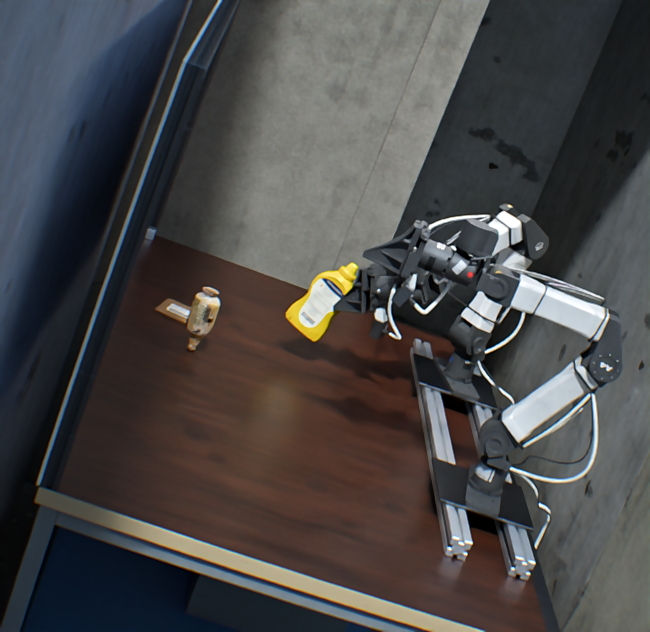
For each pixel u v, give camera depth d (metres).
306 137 3.906
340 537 2.566
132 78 2.897
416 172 3.952
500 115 6.792
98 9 1.959
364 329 3.726
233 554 2.361
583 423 4.926
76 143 2.314
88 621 3.153
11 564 3.658
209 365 3.083
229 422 2.847
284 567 2.380
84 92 2.163
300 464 2.794
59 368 3.887
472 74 6.734
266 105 3.876
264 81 3.860
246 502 2.549
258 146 3.902
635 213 5.242
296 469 2.765
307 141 3.909
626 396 4.591
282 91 3.870
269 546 2.429
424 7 3.841
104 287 2.224
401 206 3.972
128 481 2.443
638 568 3.940
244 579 2.386
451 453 3.042
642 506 4.091
